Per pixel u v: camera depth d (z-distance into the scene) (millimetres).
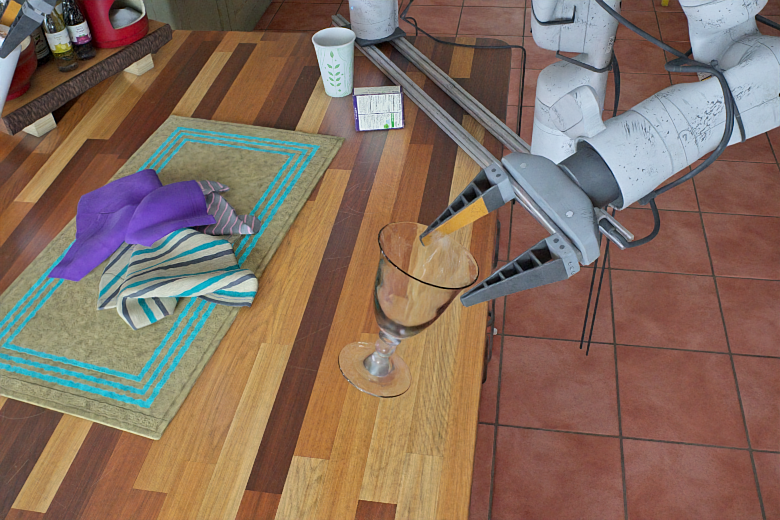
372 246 1118
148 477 847
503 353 2137
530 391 2034
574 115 650
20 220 1209
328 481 833
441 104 1403
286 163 1280
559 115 687
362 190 1220
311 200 1208
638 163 635
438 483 824
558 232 643
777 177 2667
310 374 946
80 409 917
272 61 1561
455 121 1319
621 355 2109
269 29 3749
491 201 700
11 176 1302
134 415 907
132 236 1115
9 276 1110
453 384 923
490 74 1476
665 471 1834
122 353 981
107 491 836
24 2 1114
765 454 1853
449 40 1591
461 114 1374
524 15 3723
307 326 1006
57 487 843
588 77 960
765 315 2190
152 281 1025
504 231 2525
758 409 1952
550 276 629
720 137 647
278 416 901
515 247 2463
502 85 1443
